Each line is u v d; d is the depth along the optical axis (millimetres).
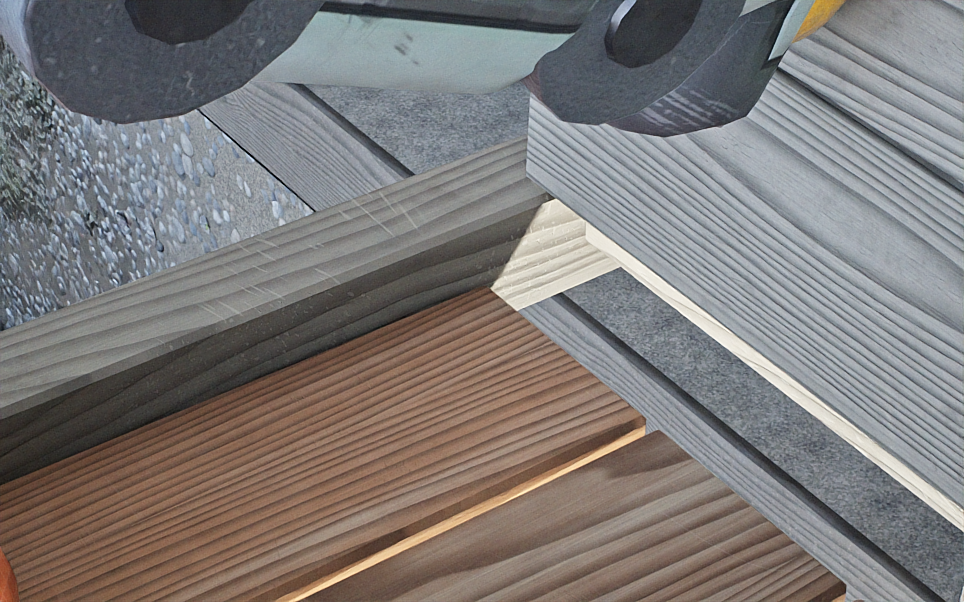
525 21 116
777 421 1854
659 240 891
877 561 1725
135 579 803
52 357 858
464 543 826
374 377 904
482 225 947
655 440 879
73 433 859
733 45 152
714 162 842
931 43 721
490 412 889
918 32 725
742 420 1854
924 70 729
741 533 837
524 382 906
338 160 2236
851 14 749
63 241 2990
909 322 780
